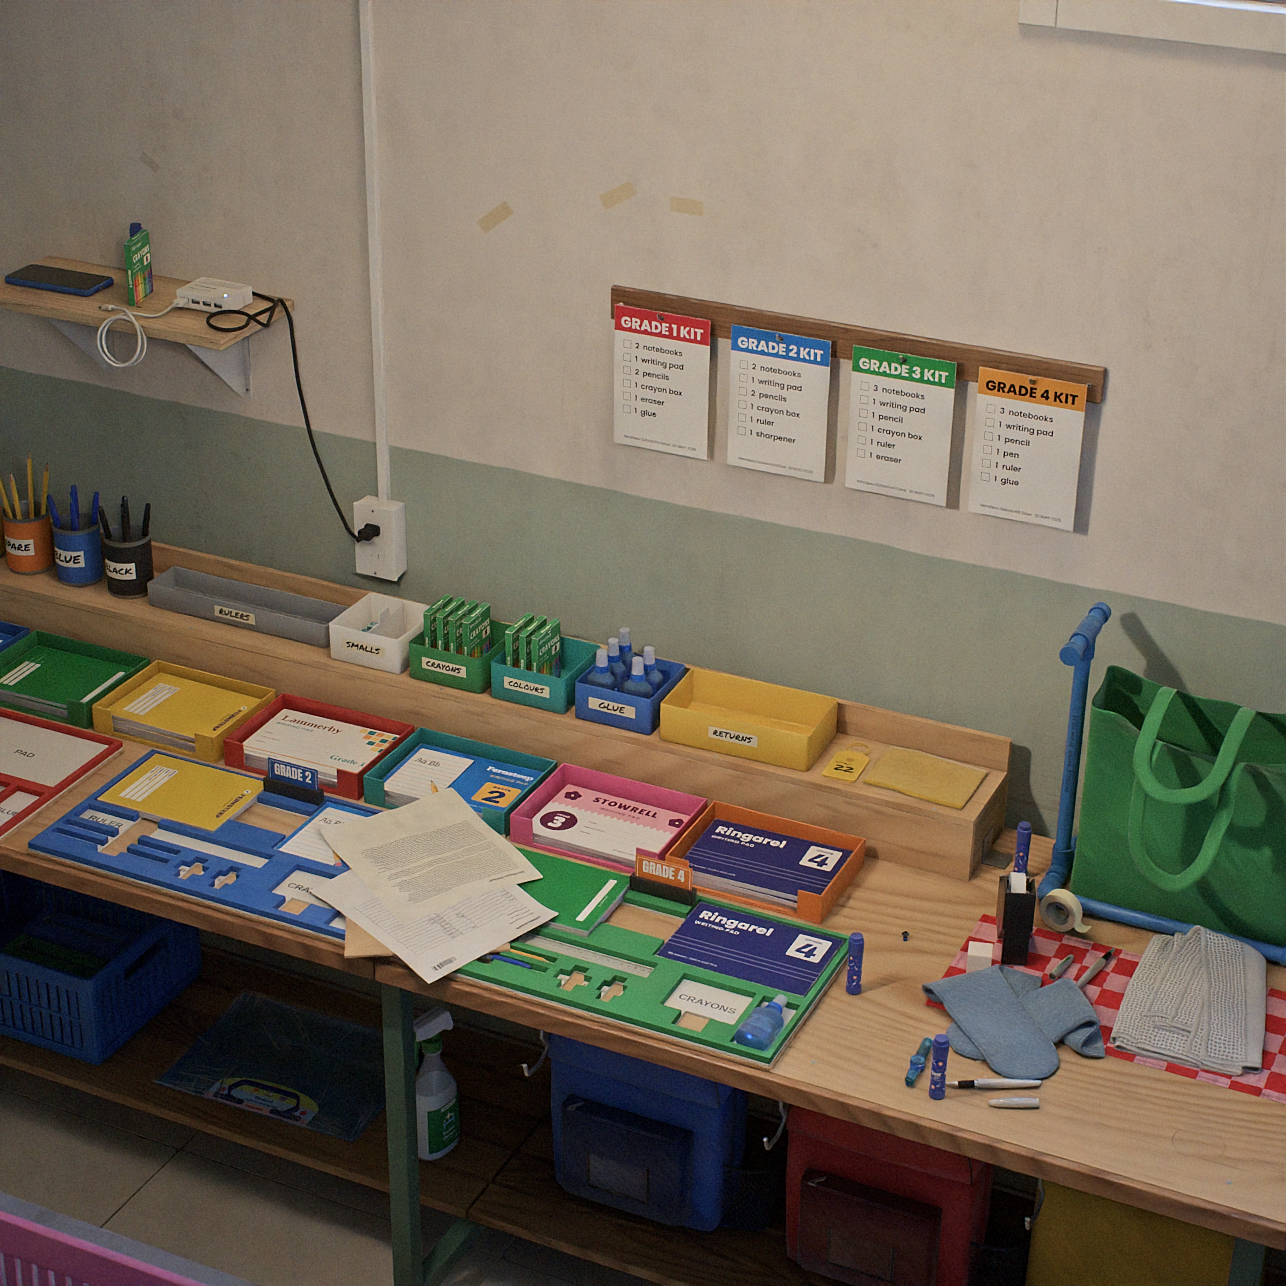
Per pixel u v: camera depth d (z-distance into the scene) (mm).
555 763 3625
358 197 3634
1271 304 3109
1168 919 3312
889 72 3200
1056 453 3288
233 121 3675
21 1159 4051
